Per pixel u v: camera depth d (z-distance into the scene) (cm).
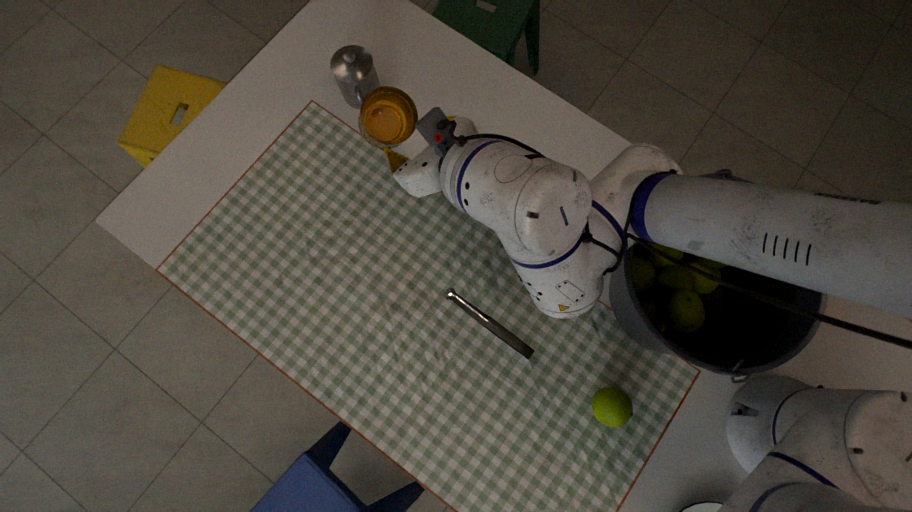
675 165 62.3
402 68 109.3
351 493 118.8
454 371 93.1
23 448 157.8
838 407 69.3
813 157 187.8
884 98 194.7
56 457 157.3
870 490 63.0
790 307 37.1
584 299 62.2
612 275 95.5
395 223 100.2
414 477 88.4
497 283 97.5
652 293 97.1
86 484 155.4
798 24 202.8
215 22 198.6
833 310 97.3
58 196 179.1
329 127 105.4
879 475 63.2
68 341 166.3
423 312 95.8
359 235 99.5
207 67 193.4
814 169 186.6
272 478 156.7
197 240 98.7
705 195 50.5
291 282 96.9
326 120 105.8
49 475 155.9
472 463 89.1
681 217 52.2
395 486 156.7
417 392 92.0
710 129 190.1
